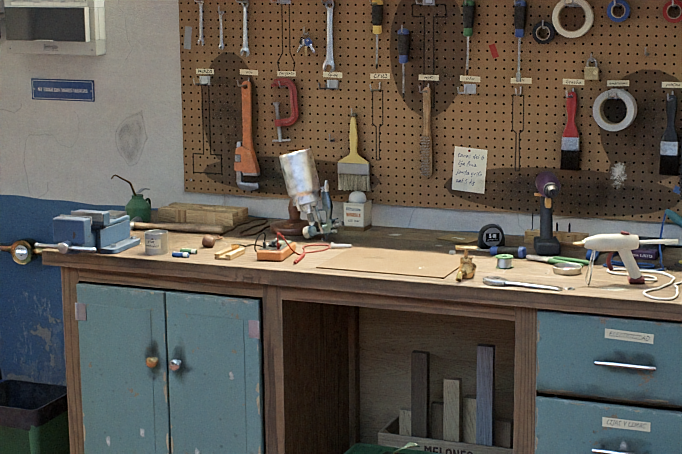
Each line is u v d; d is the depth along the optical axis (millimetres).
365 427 4558
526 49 4142
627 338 3575
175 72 4605
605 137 4105
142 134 4693
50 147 4834
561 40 4099
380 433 4312
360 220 4344
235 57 4490
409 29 4261
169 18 4577
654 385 3572
